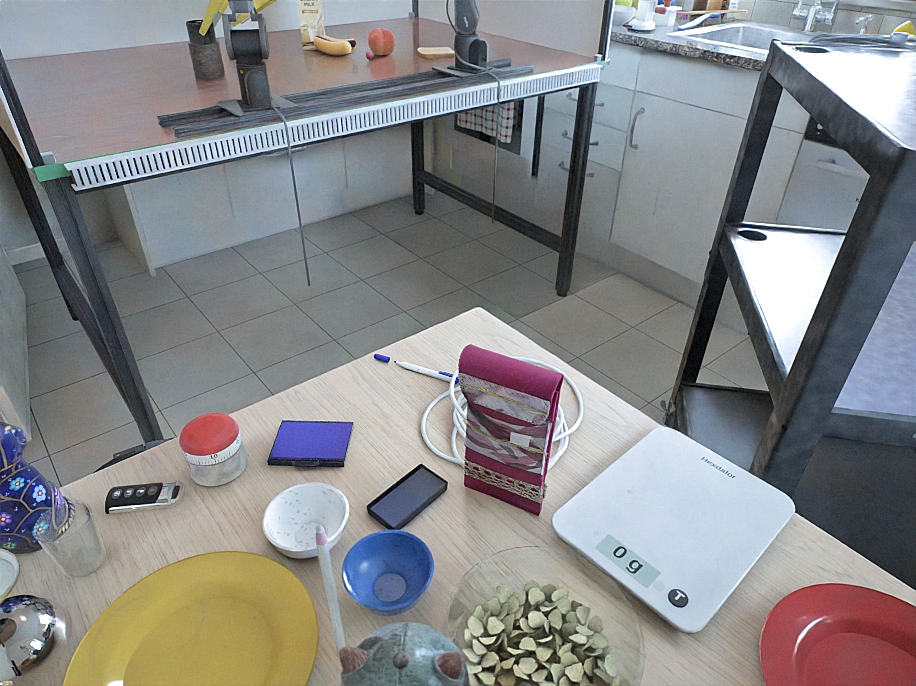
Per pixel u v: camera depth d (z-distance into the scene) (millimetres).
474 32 1665
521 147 2664
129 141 1281
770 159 1911
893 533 1334
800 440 954
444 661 403
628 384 2033
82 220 1256
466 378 589
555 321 2325
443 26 2431
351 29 2348
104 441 1788
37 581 594
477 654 514
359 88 1613
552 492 692
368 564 600
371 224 2976
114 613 549
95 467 1707
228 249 2748
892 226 748
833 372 876
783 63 1146
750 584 603
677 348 2199
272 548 628
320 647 546
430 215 3069
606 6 1888
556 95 2468
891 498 1411
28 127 1121
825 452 1525
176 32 2097
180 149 1273
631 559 602
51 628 533
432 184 2879
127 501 660
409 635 419
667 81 2081
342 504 635
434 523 656
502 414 593
